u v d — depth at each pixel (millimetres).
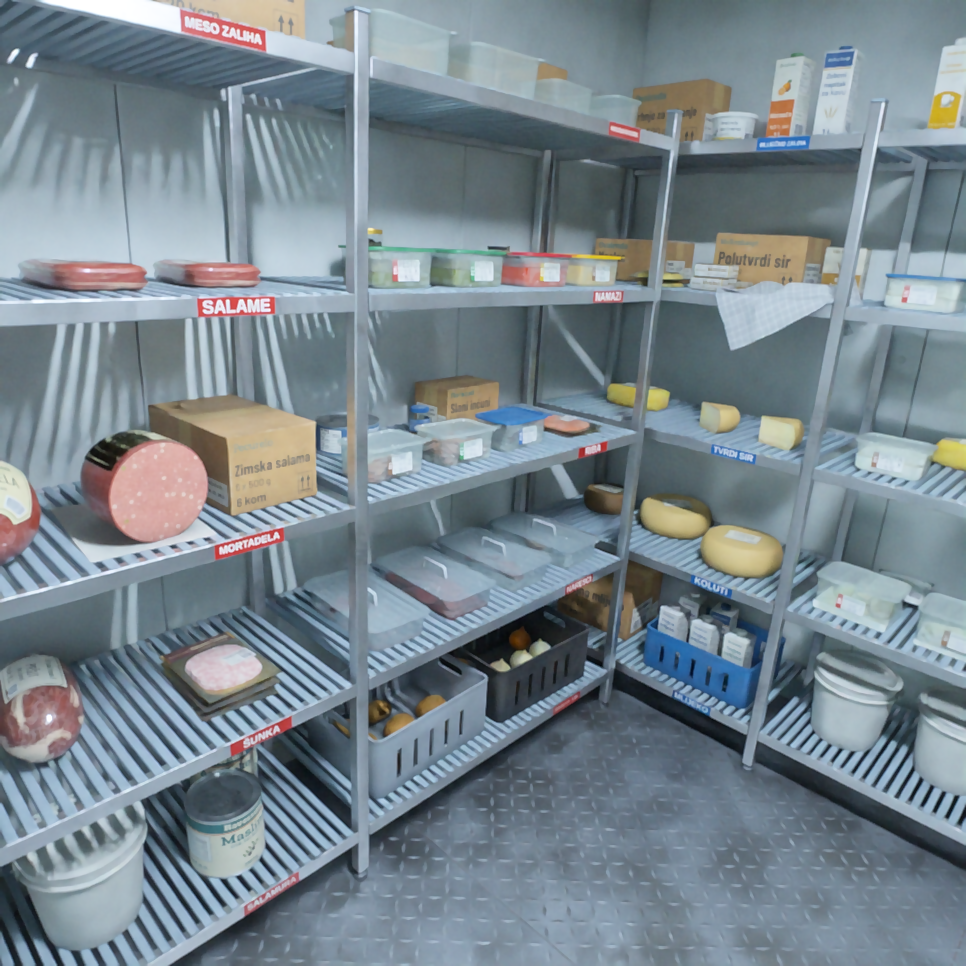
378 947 1533
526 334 2302
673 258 2282
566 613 2650
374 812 1699
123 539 1179
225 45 1007
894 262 2007
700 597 2411
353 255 1246
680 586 2714
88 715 1363
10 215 1263
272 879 1500
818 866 1794
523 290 1585
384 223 1838
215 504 1331
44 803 1146
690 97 2080
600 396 2536
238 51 1124
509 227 2161
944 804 1800
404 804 1734
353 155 1195
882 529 2168
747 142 1766
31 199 1280
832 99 1680
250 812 1489
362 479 1383
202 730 1341
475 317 2156
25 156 1256
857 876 1768
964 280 1569
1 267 1274
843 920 1645
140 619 1637
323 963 1491
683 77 2328
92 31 1031
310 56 1091
